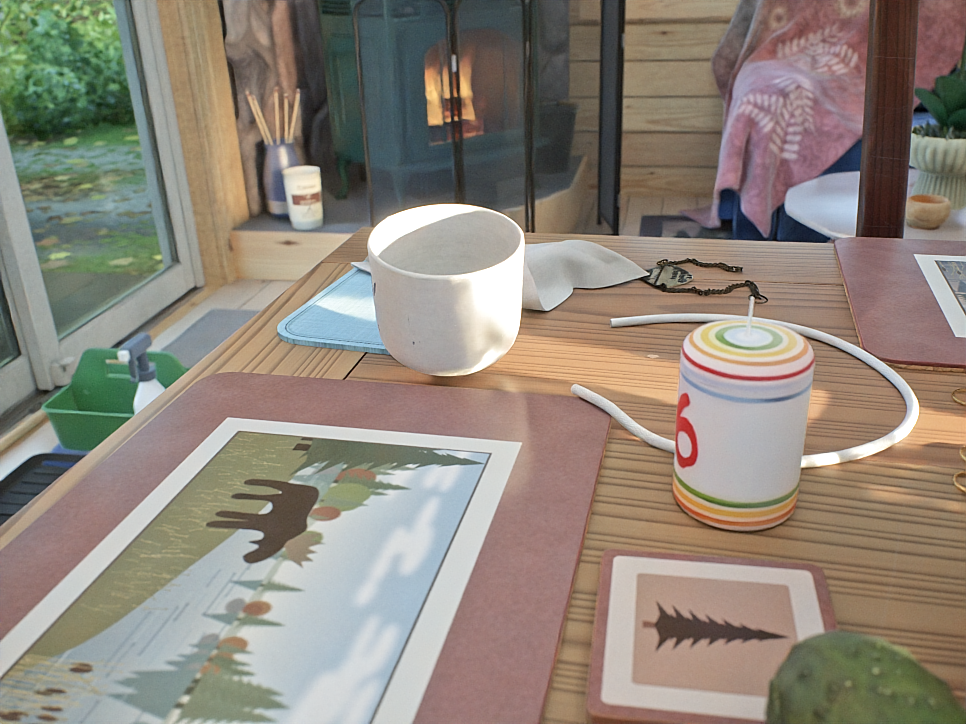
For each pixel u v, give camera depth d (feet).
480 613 1.089
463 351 1.610
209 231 9.476
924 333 1.781
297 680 1.000
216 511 1.303
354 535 1.240
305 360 1.804
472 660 1.019
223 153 9.447
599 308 2.003
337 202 10.559
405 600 1.115
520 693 0.972
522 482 1.345
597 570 1.183
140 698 0.983
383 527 1.254
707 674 0.972
